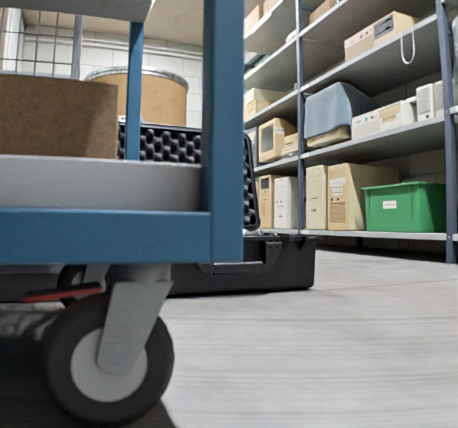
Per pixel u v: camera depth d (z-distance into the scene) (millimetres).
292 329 607
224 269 858
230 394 367
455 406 324
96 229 251
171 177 293
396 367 431
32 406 323
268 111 3237
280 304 802
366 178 2340
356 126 2209
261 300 845
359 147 2277
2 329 558
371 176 2354
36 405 325
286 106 3086
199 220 274
